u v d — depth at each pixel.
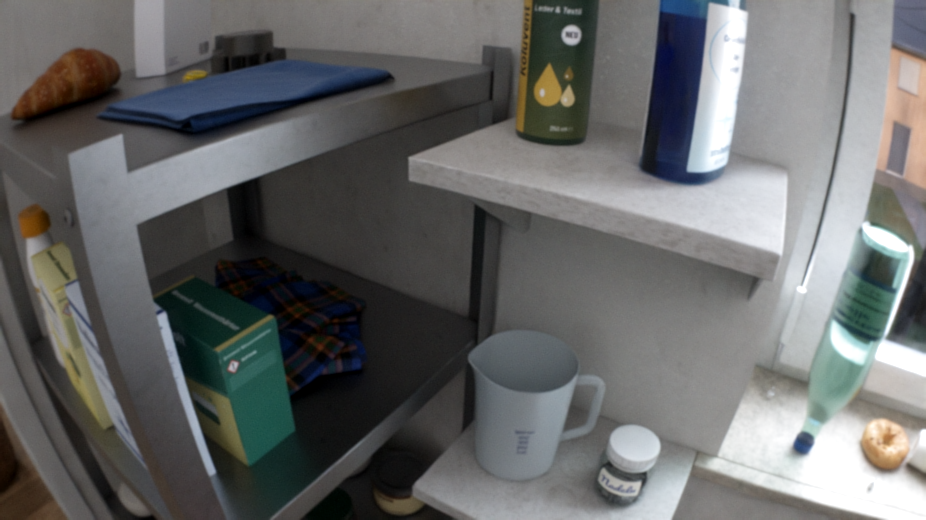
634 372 0.602
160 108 0.343
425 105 0.437
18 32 0.519
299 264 0.785
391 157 0.672
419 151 0.647
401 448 0.893
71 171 0.206
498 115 0.539
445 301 0.714
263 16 0.700
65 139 0.302
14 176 0.310
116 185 0.231
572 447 0.600
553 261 0.606
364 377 0.575
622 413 0.631
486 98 0.516
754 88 0.427
